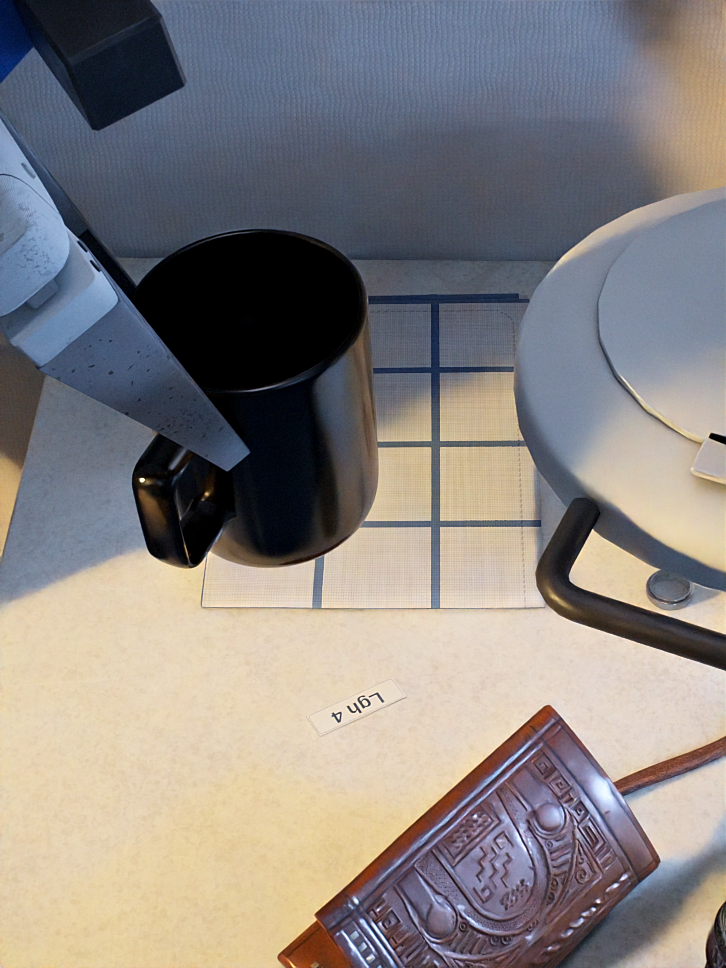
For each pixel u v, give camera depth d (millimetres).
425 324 1242
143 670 1069
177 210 1284
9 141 615
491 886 918
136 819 1003
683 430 626
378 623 1086
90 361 618
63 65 560
